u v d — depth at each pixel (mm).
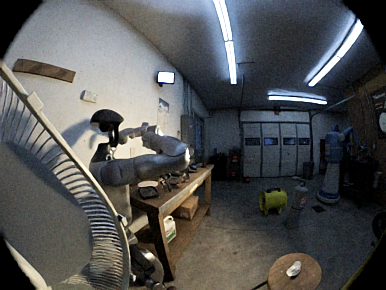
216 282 432
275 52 974
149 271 260
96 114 267
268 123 3300
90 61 429
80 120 483
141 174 245
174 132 1733
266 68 1437
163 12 554
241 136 3757
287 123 2991
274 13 333
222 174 3428
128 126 917
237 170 3818
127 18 504
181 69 1765
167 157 264
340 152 733
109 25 399
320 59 553
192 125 2121
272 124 3239
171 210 570
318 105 2053
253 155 3545
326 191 928
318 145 2427
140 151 1069
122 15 432
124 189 305
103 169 238
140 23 643
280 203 1227
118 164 235
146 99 1120
